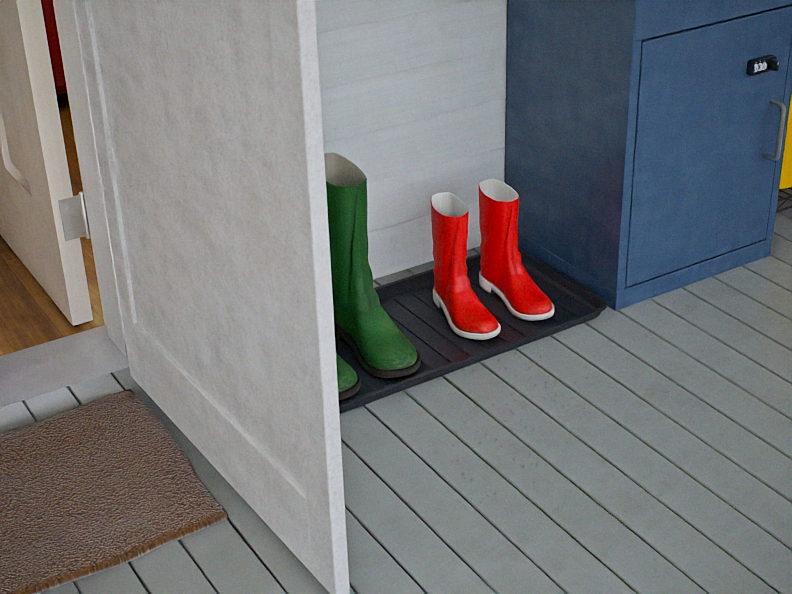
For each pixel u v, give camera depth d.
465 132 2.798
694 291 2.748
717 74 2.550
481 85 2.767
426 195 2.812
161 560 2.031
